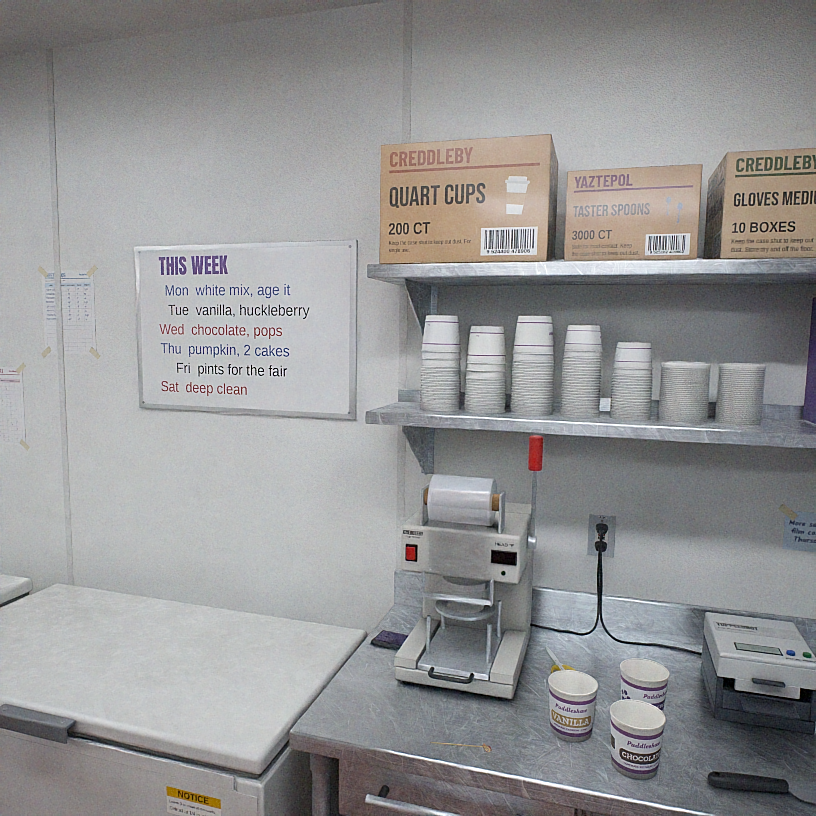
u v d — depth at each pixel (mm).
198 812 1373
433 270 1579
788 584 1682
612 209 1464
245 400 2065
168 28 2002
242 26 1953
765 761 1254
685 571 1751
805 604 1675
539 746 1293
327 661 1702
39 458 2343
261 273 2004
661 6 1629
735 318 1654
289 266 1975
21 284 2286
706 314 1672
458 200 1549
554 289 1774
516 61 1741
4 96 2226
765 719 1359
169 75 2039
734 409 1497
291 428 2043
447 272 1570
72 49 2130
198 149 2036
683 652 1692
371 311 1929
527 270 1516
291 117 1938
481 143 1521
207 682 1588
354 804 1328
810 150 1338
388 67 1840
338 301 1942
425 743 1298
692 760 1255
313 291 1961
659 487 1749
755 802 1141
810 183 1344
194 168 2047
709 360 1682
